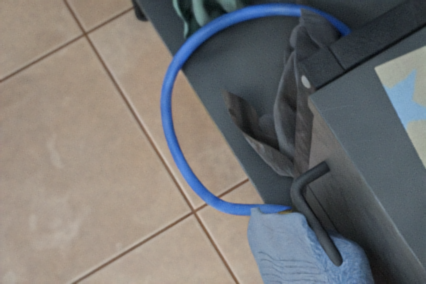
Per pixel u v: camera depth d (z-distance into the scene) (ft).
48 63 4.507
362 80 2.162
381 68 2.167
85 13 4.576
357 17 4.124
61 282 4.240
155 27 4.099
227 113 4.002
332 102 2.147
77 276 4.248
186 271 4.260
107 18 4.571
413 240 2.068
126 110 4.452
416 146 2.121
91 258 4.269
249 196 4.354
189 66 4.054
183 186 4.362
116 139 4.415
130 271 4.257
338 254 2.363
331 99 2.149
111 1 4.594
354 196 2.336
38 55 4.517
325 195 2.665
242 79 4.043
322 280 2.697
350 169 2.161
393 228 2.093
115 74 4.498
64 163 4.382
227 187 4.363
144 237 4.298
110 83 4.486
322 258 2.384
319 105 2.145
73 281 4.242
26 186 4.351
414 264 2.096
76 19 4.567
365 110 2.144
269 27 4.106
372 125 2.135
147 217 4.322
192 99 4.471
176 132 4.428
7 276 4.243
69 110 4.448
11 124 4.426
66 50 4.525
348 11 4.131
